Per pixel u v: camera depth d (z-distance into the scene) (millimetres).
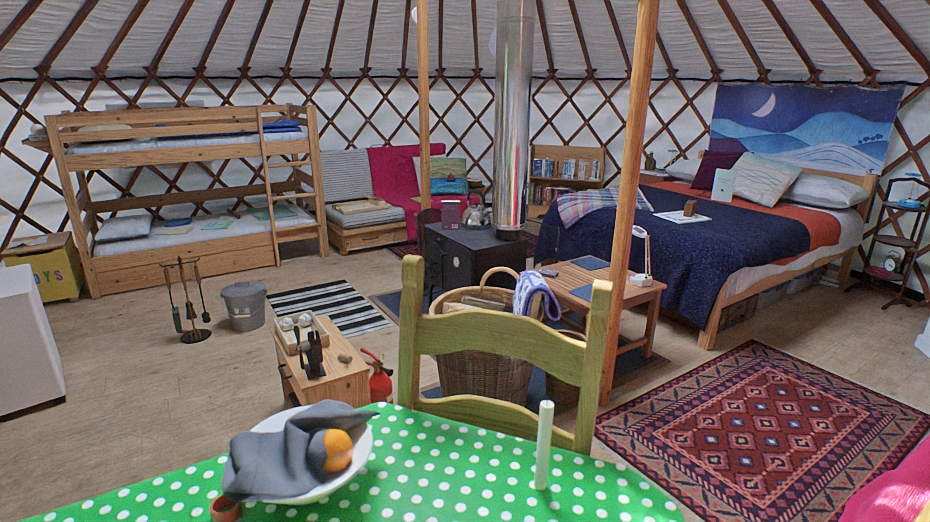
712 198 3647
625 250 2009
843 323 3062
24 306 2039
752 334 2930
